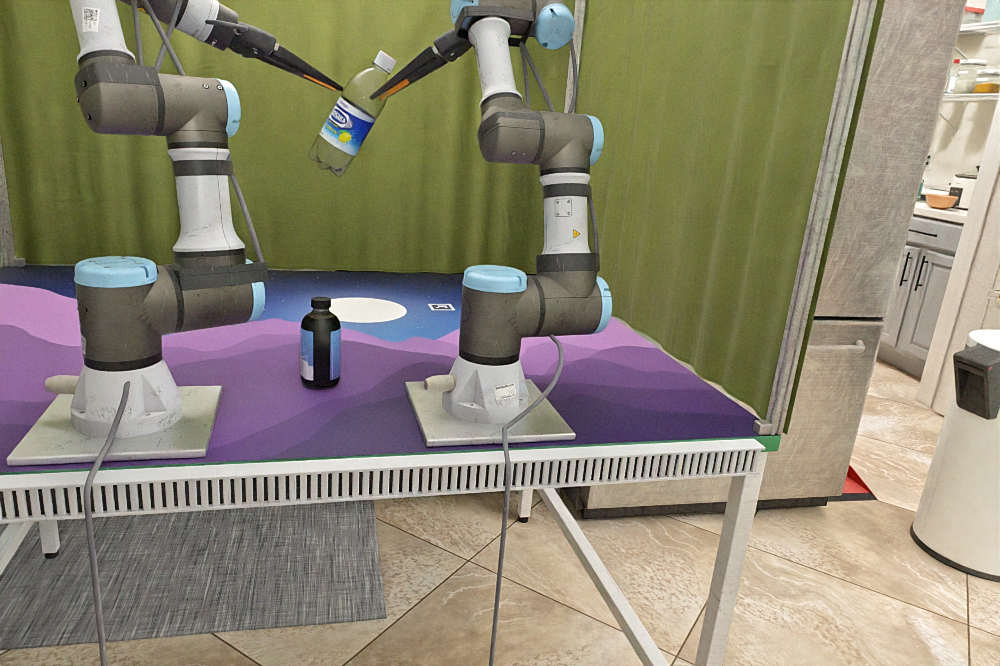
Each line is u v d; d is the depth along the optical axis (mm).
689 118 1345
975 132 4216
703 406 1151
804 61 1029
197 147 891
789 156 1063
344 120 1190
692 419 1096
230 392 1054
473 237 1944
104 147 1643
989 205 3200
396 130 1799
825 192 954
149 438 872
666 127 1419
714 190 1260
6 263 1642
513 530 2168
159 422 892
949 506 2159
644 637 1445
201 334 1294
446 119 1825
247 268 944
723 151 1234
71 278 1589
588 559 1687
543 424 1006
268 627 1685
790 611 1902
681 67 1368
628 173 1603
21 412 937
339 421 988
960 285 3331
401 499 2288
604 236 1700
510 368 999
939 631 1871
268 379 1114
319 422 980
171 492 818
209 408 969
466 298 979
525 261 2012
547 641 1719
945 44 1936
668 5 1417
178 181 909
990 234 3149
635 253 1559
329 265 1855
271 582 1842
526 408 1032
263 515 2133
